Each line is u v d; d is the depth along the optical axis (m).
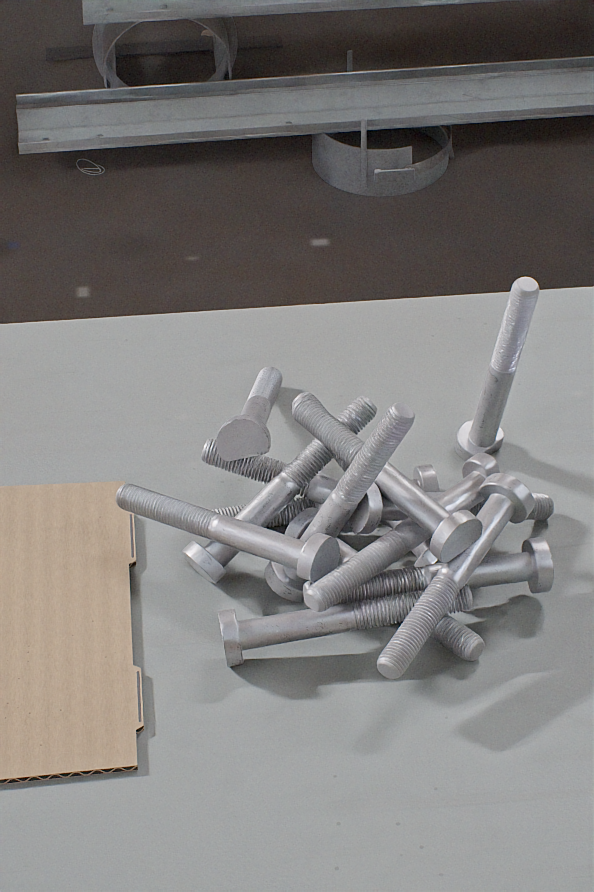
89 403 1.008
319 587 0.866
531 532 0.938
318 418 0.912
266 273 2.437
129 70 2.771
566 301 1.062
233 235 2.493
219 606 0.907
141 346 1.040
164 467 0.974
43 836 0.816
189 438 0.988
